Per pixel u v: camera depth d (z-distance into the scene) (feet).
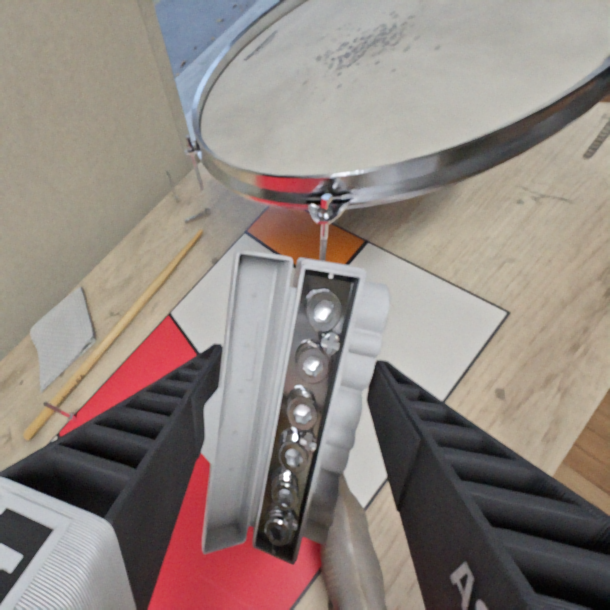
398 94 0.664
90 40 1.400
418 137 0.577
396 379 0.287
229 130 0.891
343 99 0.738
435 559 0.176
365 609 0.505
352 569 0.543
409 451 0.213
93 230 1.865
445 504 0.168
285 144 0.742
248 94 0.959
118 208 1.901
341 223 1.188
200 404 0.290
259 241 1.307
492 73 0.582
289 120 0.788
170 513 0.233
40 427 1.279
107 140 1.662
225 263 1.324
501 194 0.981
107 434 0.221
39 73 1.341
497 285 0.852
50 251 1.757
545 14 0.604
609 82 0.493
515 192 0.966
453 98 0.591
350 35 0.883
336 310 0.280
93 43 1.413
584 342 0.715
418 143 0.570
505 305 0.819
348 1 1.003
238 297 0.307
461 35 0.678
